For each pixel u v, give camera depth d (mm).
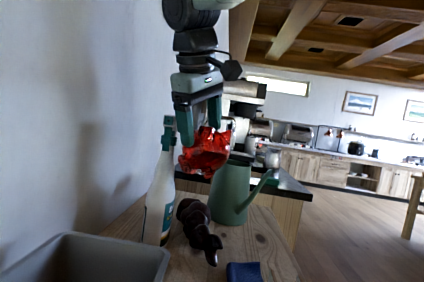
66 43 329
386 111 5675
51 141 331
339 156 5211
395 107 5650
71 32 336
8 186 275
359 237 2949
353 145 5360
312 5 2918
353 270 2175
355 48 4055
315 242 2622
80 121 389
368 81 5573
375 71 5353
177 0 351
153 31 640
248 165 700
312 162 5281
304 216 3389
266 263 491
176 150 1156
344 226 3243
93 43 389
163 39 732
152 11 612
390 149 5727
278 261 506
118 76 490
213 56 404
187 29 376
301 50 5162
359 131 5766
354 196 5096
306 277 1958
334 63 5414
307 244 2545
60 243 303
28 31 268
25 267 248
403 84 5360
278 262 502
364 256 2476
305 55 5416
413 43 3892
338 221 3402
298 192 1044
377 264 2352
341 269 2160
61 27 316
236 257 496
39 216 331
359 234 3044
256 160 1793
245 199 613
